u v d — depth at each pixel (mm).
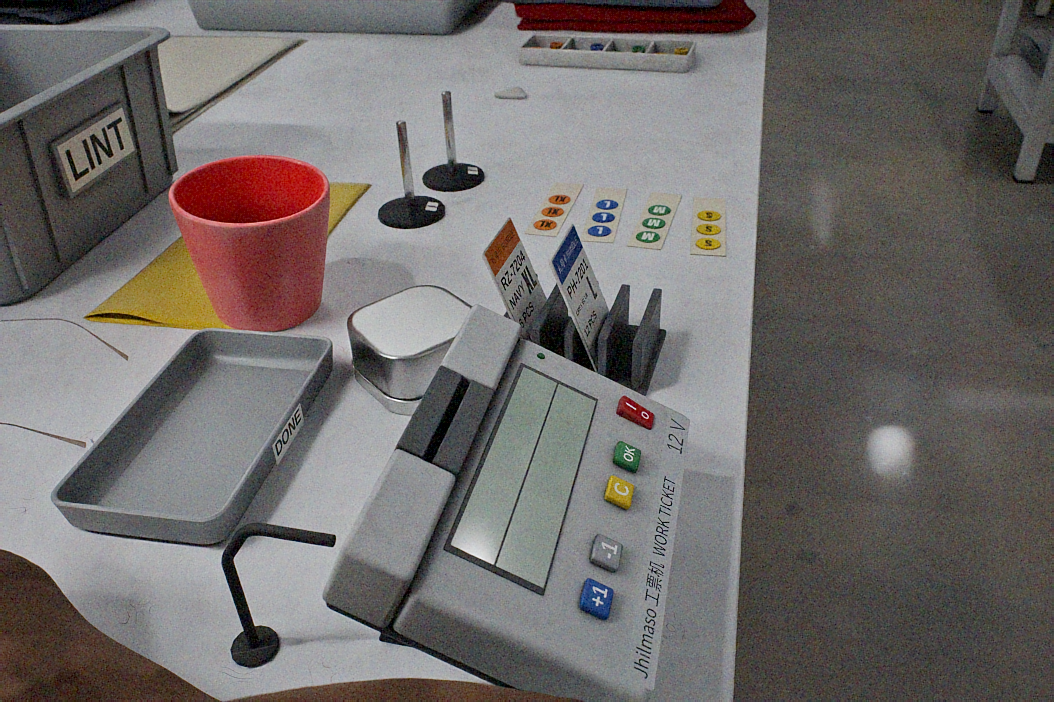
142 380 584
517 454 381
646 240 718
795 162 3098
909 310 2277
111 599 431
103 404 564
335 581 319
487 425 389
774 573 1576
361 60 1182
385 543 316
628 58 1092
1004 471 1770
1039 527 1643
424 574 320
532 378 422
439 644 326
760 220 2734
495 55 1178
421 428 364
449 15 1248
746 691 1382
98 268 717
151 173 804
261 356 588
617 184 817
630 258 698
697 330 609
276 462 511
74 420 551
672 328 612
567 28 1261
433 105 1019
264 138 951
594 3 1213
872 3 4893
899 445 1847
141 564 449
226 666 397
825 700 1364
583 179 829
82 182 701
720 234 724
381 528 320
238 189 642
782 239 2625
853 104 3564
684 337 603
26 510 485
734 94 1013
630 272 680
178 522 443
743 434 516
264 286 591
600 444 407
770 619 1494
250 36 1286
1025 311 2253
